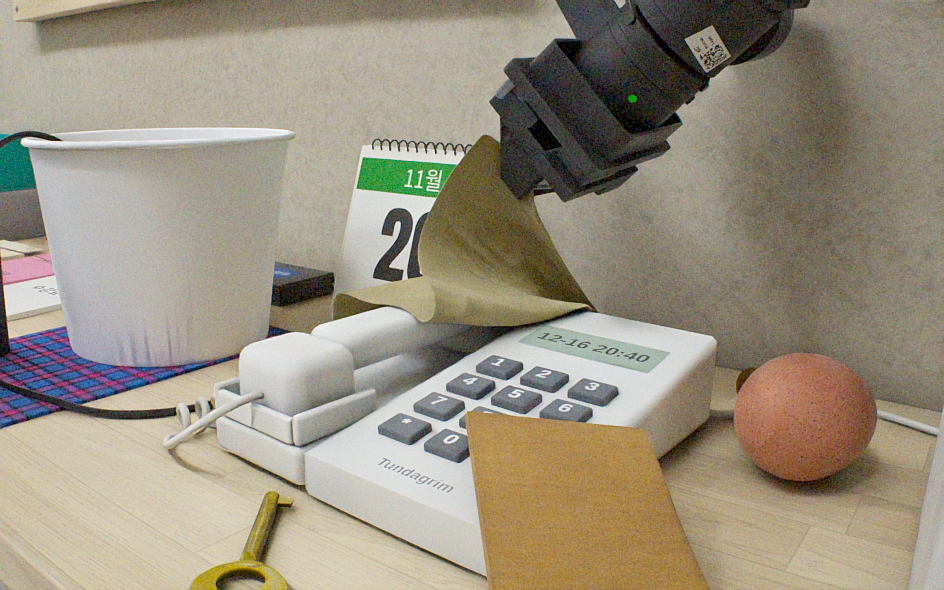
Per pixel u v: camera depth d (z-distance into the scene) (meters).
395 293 0.456
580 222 0.570
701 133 0.506
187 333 0.484
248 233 0.496
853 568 0.287
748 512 0.332
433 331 0.419
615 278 0.561
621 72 0.377
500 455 0.300
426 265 0.433
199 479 0.349
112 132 0.574
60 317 0.591
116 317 0.471
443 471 0.313
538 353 0.409
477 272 0.463
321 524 0.317
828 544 0.304
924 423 0.426
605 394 0.355
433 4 0.610
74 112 0.958
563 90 0.381
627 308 0.560
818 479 0.361
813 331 0.485
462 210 0.457
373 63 0.656
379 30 0.646
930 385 0.448
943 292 0.435
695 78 0.374
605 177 0.412
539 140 0.407
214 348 0.498
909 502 0.336
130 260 0.458
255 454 0.355
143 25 0.840
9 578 0.297
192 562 0.284
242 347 0.517
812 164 0.468
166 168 0.446
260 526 0.299
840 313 0.474
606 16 0.393
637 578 0.264
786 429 0.332
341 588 0.274
